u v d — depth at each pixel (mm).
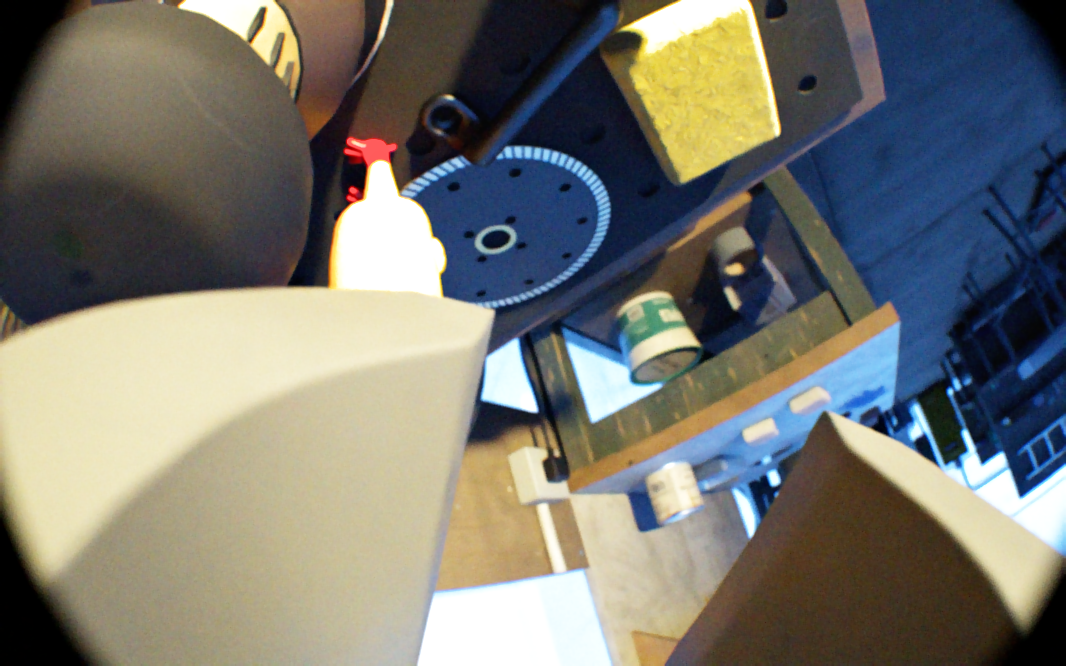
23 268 54
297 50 110
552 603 1232
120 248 61
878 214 2092
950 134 1672
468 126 199
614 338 1236
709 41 174
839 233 2146
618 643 748
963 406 5689
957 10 1086
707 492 1427
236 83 63
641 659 759
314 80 124
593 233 293
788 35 200
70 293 63
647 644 764
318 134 191
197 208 64
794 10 187
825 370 699
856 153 1669
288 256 91
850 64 220
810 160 1652
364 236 169
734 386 797
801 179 1736
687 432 793
